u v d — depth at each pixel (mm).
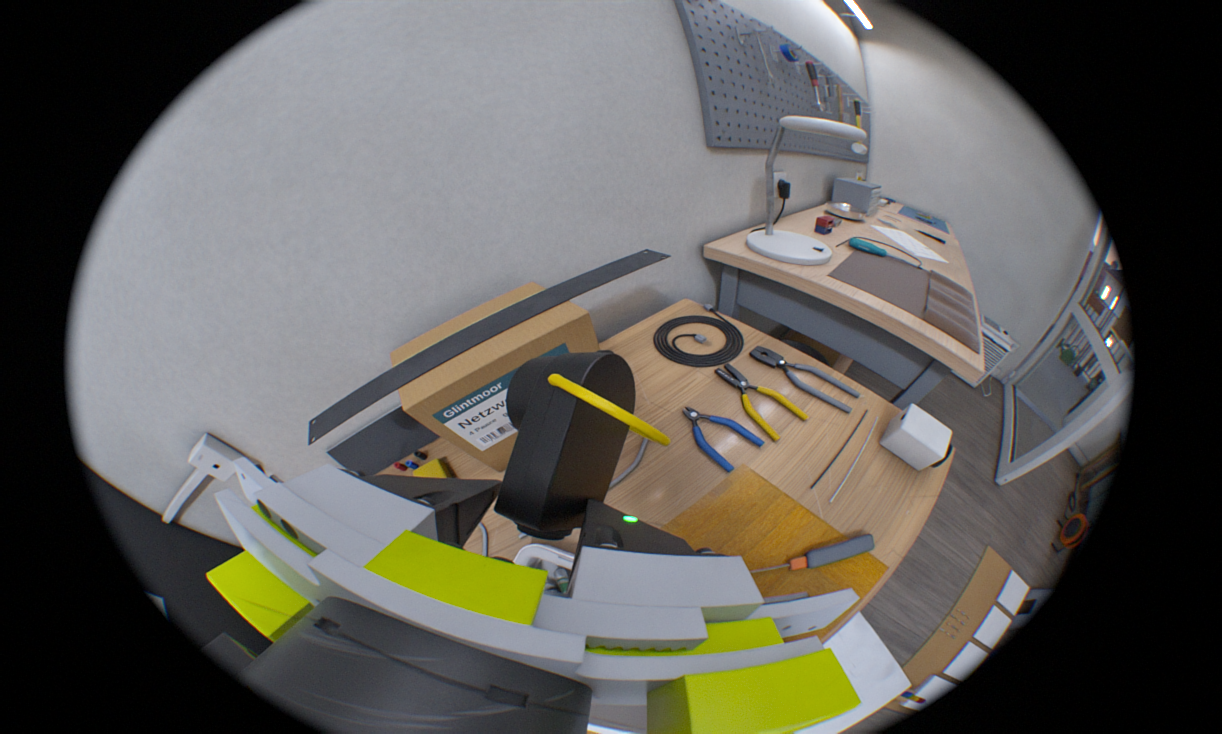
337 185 175
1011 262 468
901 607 329
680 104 302
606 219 403
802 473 297
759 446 334
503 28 107
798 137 471
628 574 51
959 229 697
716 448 351
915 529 182
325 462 346
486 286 368
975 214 538
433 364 260
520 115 227
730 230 589
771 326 1177
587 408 119
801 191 667
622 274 327
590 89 232
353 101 112
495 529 308
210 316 141
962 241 723
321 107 94
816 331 497
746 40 189
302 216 171
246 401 215
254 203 121
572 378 119
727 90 292
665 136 341
